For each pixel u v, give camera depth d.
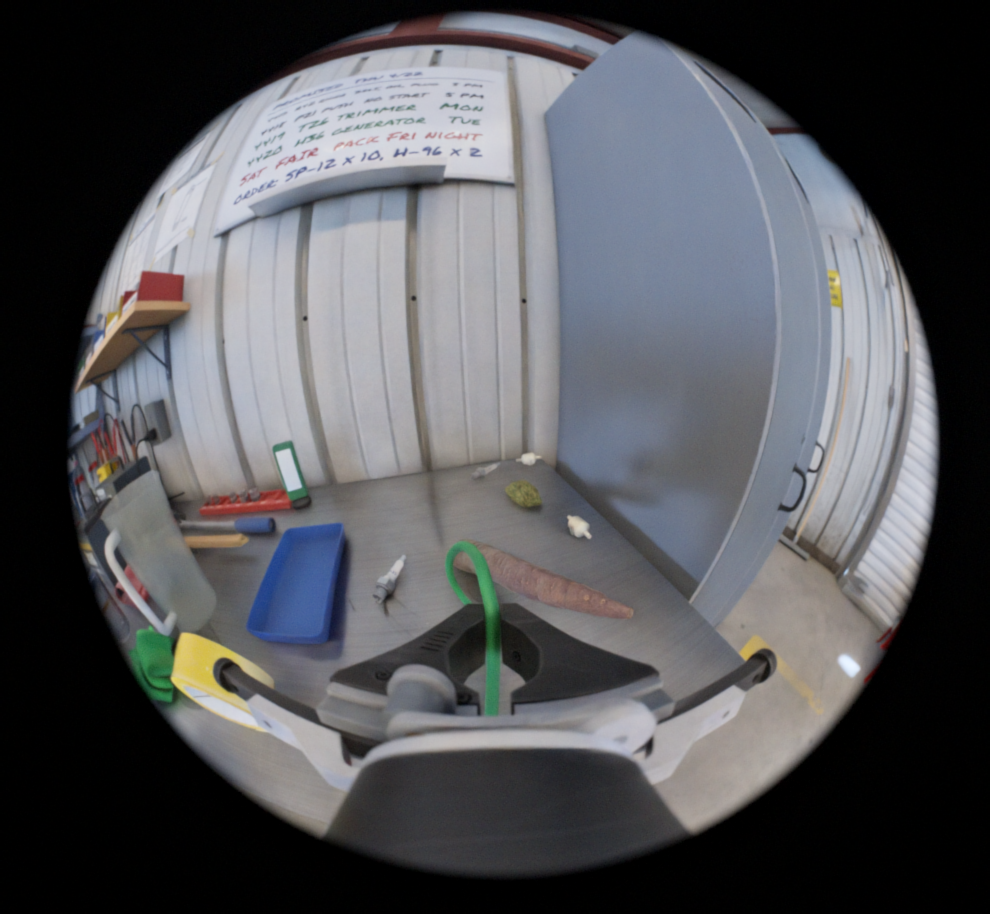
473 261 0.439
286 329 0.370
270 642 0.158
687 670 0.146
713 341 0.215
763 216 0.095
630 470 0.390
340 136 0.207
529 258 0.472
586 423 0.497
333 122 0.173
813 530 0.878
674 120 0.095
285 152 0.169
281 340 0.374
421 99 0.206
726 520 0.223
